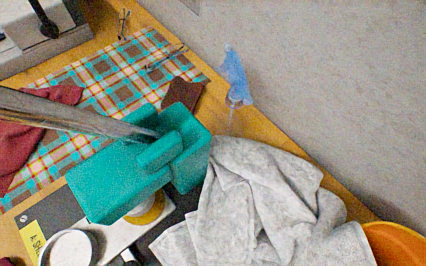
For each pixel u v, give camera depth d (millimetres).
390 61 244
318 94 347
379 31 236
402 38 224
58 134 465
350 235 264
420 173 292
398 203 349
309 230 325
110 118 164
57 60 561
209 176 370
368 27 242
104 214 210
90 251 324
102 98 509
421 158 280
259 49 390
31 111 109
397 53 235
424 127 256
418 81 235
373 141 319
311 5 276
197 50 561
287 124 451
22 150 433
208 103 509
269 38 358
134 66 555
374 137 314
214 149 384
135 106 500
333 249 264
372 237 313
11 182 416
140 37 603
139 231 359
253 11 351
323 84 329
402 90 252
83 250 335
